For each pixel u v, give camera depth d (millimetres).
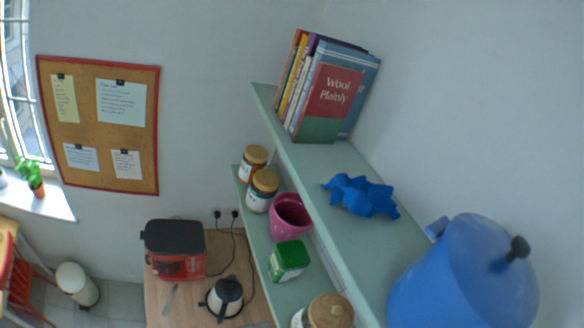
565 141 168
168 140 857
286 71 608
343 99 521
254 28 762
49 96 579
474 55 329
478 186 298
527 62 235
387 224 378
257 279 1010
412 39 463
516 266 140
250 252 1143
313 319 339
